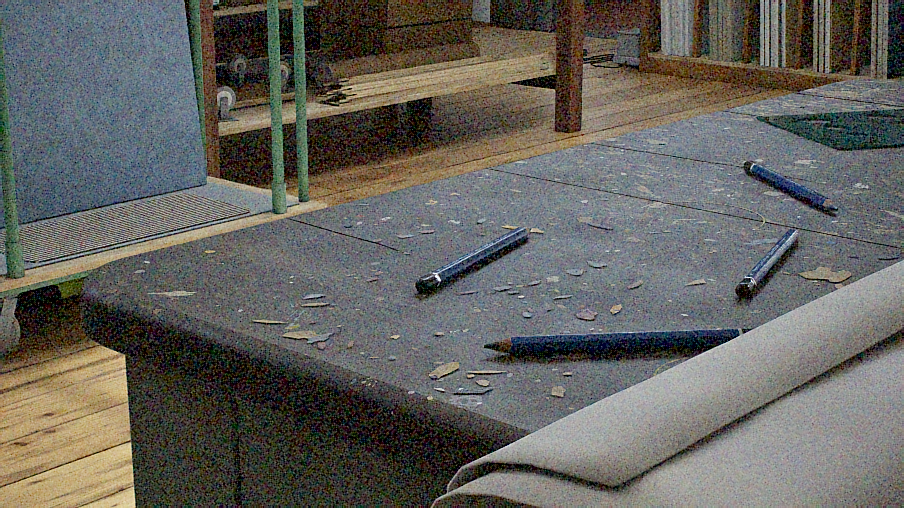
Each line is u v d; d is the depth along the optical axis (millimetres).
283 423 672
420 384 596
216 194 3419
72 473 2312
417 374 608
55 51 3177
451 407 573
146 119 3368
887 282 603
